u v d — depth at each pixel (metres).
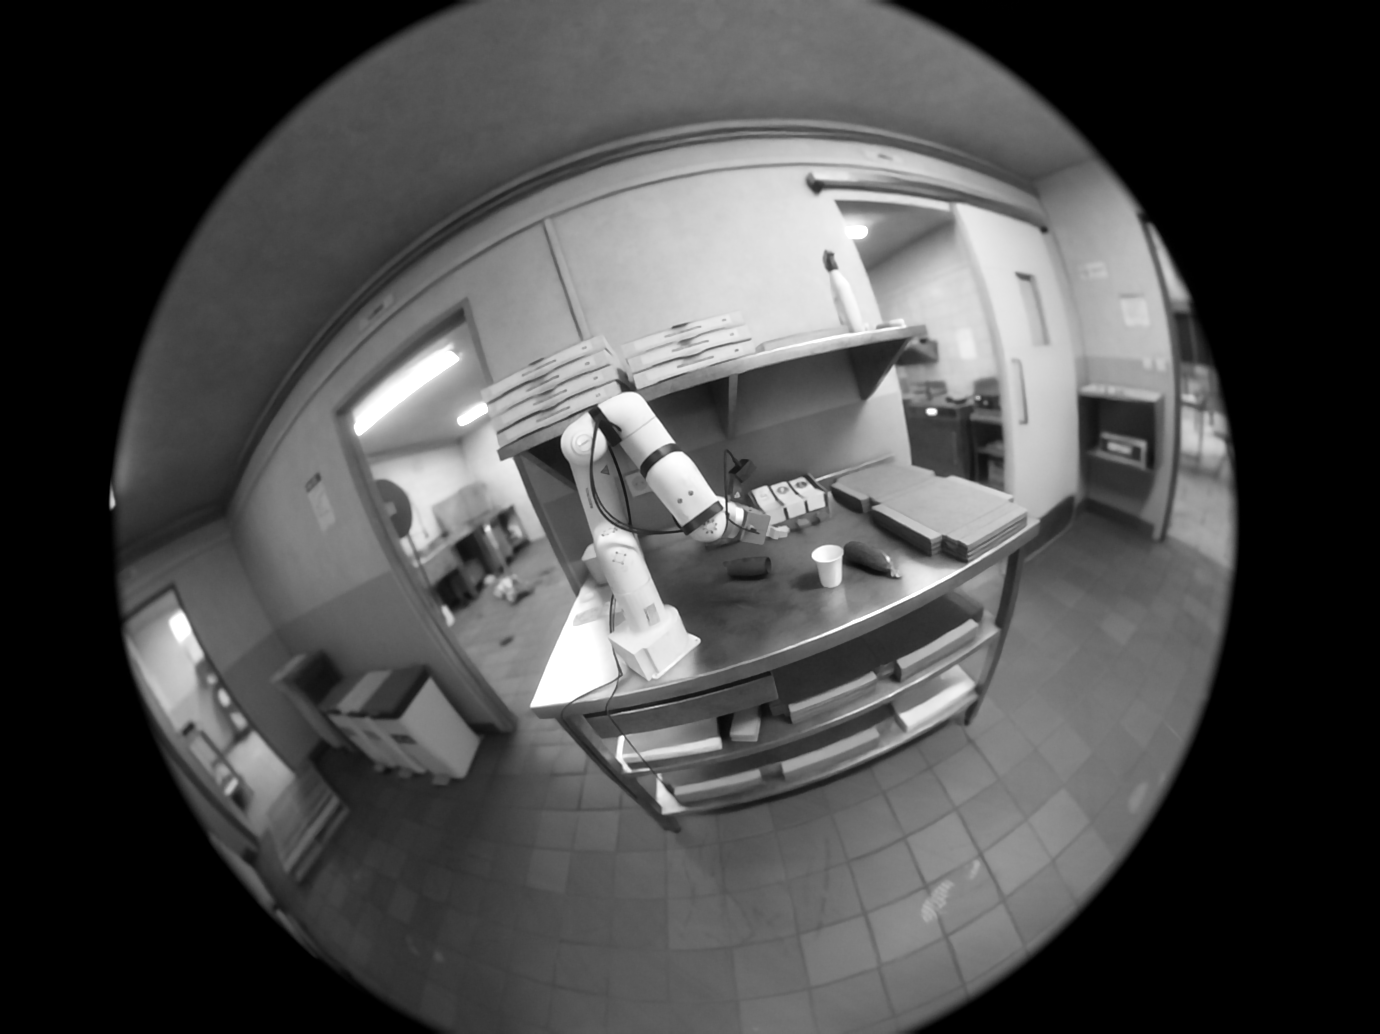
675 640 0.608
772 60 0.305
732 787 0.816
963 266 1.595
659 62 0.324
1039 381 0.935
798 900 0.515
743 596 0.747
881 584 0.592
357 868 0.521
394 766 1.315
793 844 0.717
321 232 0.380
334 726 1.272
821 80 0.367
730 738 0.739
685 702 0.609
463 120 0.338
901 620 0.806
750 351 0.696
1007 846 0.306
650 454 0.509
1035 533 0.494
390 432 2.970
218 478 0.831
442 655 1.408
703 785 0.830
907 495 0.802
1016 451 1.064
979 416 1.826
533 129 0.507
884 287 2.783
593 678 0.634
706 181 0.779
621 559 0.552
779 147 0.701
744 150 0.716
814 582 0.694
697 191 0.796
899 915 0.324
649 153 0.724
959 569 0.515
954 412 1.999
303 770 1.040
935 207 0.732
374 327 0.863
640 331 0.980
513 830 0.958
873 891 0.443
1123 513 0.842
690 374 0.704
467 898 0.580
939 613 0.752
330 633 1.400
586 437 0.492
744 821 0.865
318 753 1.342
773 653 0.548
